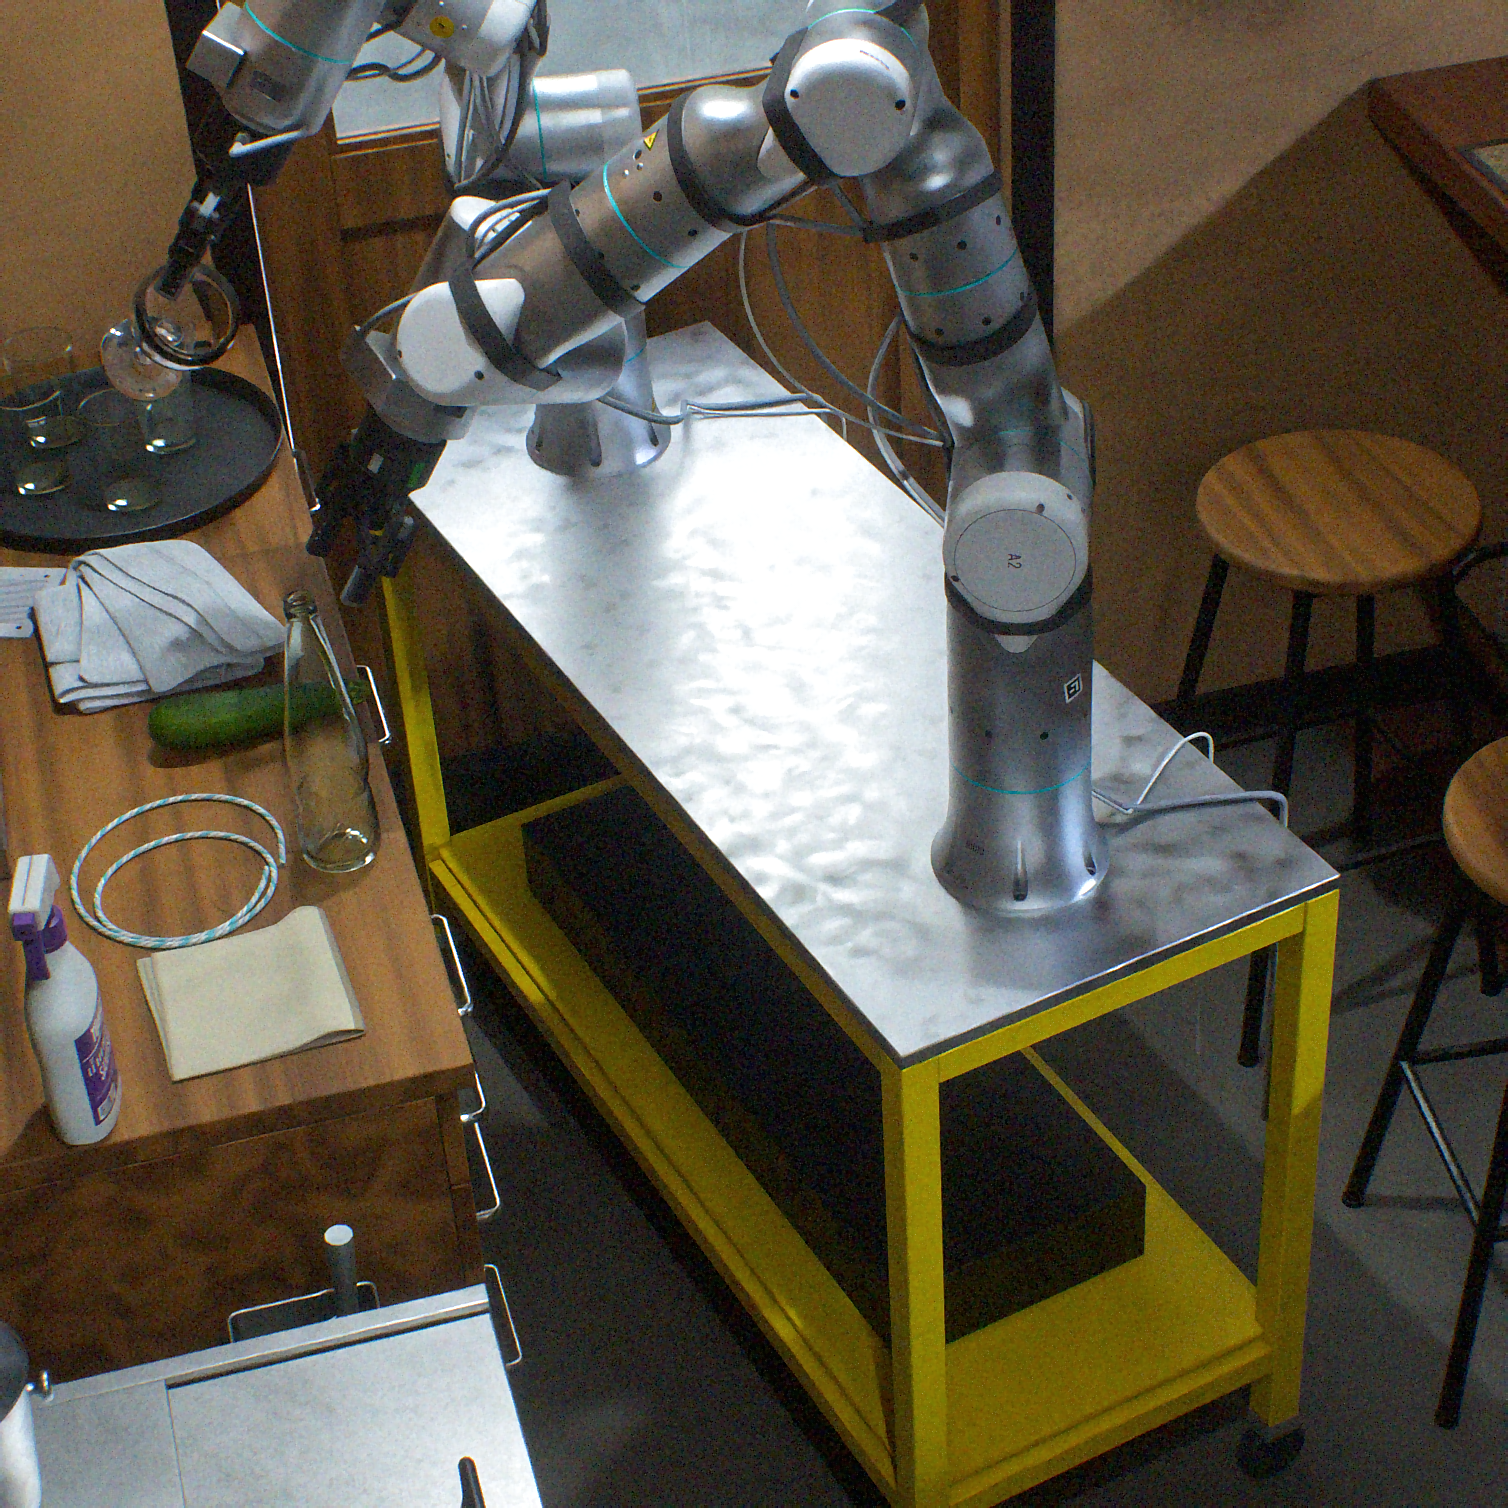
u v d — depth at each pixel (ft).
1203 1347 9.942
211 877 8.599
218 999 8.155
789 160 7.520
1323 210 12.252
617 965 11.284
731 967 11.068
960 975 8.567
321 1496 7.263
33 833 8.805
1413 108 11.709
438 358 8.007
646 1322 11.122
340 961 8.237
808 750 9.446
